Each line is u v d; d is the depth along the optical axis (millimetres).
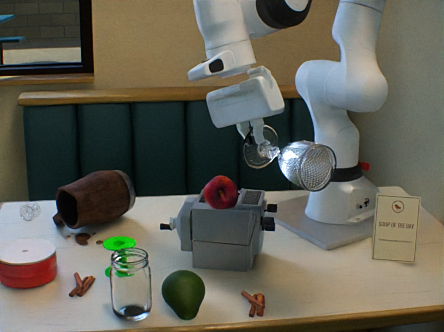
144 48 2437
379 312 1308
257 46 2493
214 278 1445
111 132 2372
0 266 1378
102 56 2424
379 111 2158
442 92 1709
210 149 2436
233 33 1267
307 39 2511
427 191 1824
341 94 1592
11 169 2501
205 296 1370
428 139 1805
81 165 2394
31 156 2352
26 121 2324
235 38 1265
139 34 2419
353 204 1699
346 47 1594
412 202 1511
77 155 2387
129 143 2398
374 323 1305
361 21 1591
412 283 1420
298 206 1810
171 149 2416
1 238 1625
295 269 1487
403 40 1938
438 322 1770
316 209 1715
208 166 2449
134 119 2382
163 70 2471
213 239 1462
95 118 2353
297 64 2535
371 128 2237
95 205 1632
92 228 1693
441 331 1751
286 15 1239
